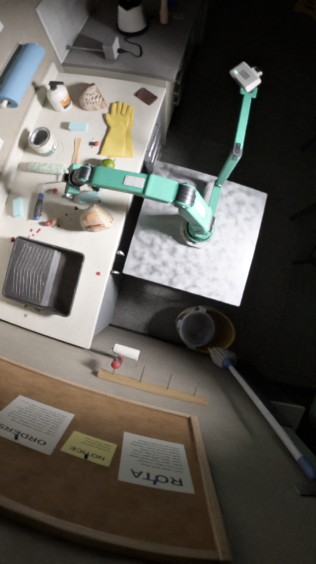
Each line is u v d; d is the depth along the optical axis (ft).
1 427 1.824
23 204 4.598
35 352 3.796
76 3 3.949
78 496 1.423
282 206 7.489
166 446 2.303
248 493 1.871
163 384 4.078
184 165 7.518
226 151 7.505
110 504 1.433
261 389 5.293
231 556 1.124
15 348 3.672
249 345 7.501
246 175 7.500
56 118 4.592
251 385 5.028
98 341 5.453
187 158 7.517
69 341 4.589
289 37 7.474
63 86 4.155
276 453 2.622
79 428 2.217
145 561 1.086
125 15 4.048
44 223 4.593
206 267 5.176
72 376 3.410
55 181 4.591
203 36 7.062
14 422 1.956
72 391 2.886
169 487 1.736
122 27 4.386
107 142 4.530
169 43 4.569
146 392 3.601
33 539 1.030
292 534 1.399
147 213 5.187
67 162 4.589
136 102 4.576
